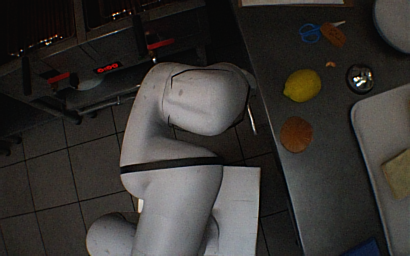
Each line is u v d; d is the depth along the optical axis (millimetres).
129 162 394
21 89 1065
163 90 402
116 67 1150
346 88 850
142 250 374
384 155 815
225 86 387
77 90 1421
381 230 792
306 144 778
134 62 1158
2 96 1617
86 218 1739
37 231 1743
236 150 1745
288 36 879
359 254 766
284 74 865
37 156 1804
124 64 1150
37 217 1755
